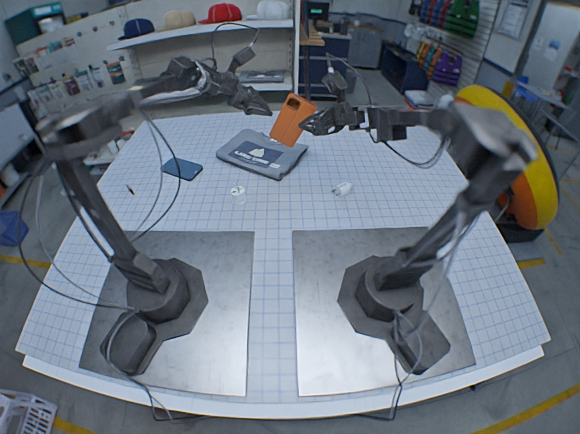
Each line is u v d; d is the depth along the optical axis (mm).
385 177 847
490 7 1762
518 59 1634
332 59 2804
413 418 935
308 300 535
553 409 788
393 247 631
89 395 917
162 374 405
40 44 1136
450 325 477
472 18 1937
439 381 408
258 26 1117
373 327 481
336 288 555
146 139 1023
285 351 469
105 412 876
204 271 577
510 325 468
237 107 511
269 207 742
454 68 2433
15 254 1479
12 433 641
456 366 411
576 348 999
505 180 203
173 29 1115
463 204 237
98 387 372
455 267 598
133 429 848
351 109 508
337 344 467
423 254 352
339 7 4006
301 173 851
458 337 456
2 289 1238
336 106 540
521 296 518
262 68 1547
